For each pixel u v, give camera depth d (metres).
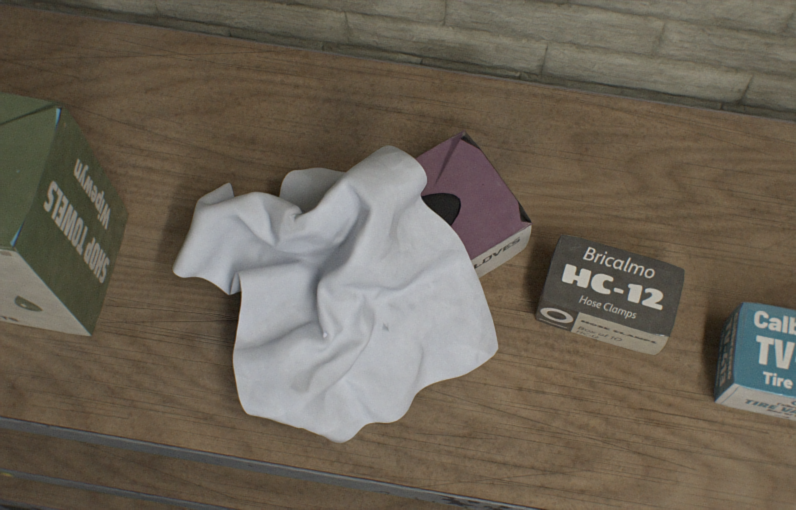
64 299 0.990
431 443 1.047
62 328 1.070
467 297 1.042
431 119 1.174
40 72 1.193
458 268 1.038
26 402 1.060
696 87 1.174
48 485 1.784
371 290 1.006
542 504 1.026
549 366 1.075
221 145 1.161
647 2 1.055
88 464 1.417
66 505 1.772
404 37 1.183
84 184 0.989
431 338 1.042
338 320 0.995
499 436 1.049
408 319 1.023
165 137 1.165
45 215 0.915
